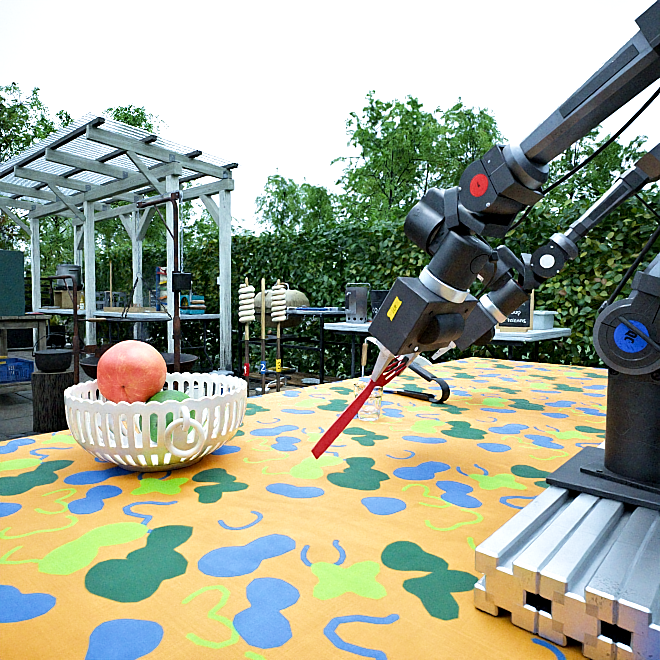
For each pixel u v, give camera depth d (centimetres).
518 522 34.8
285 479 53.9
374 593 33.0
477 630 29.4
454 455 62.8
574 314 322.9
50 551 38.2
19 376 428.7
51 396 332.5
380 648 27.8
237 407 57.4
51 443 66.6
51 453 62.3
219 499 48.3
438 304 56.0
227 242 553.6
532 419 82.4
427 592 33.2
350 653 27.4
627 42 41.1
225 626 29.6
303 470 56.8
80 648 27.6
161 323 684.2
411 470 57.1
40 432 333.1
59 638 28.4
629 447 40.8
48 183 605.1
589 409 90.4
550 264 86.1
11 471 55.7
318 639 28.5
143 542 39.7
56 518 43.9
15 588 33.3
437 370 140.0
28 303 1957.2
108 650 27.5
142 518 44.0
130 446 50.7
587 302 329.0
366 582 34.3
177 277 279.7
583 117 44.8
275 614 30.7
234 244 596.2
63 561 36.7
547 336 282.5
